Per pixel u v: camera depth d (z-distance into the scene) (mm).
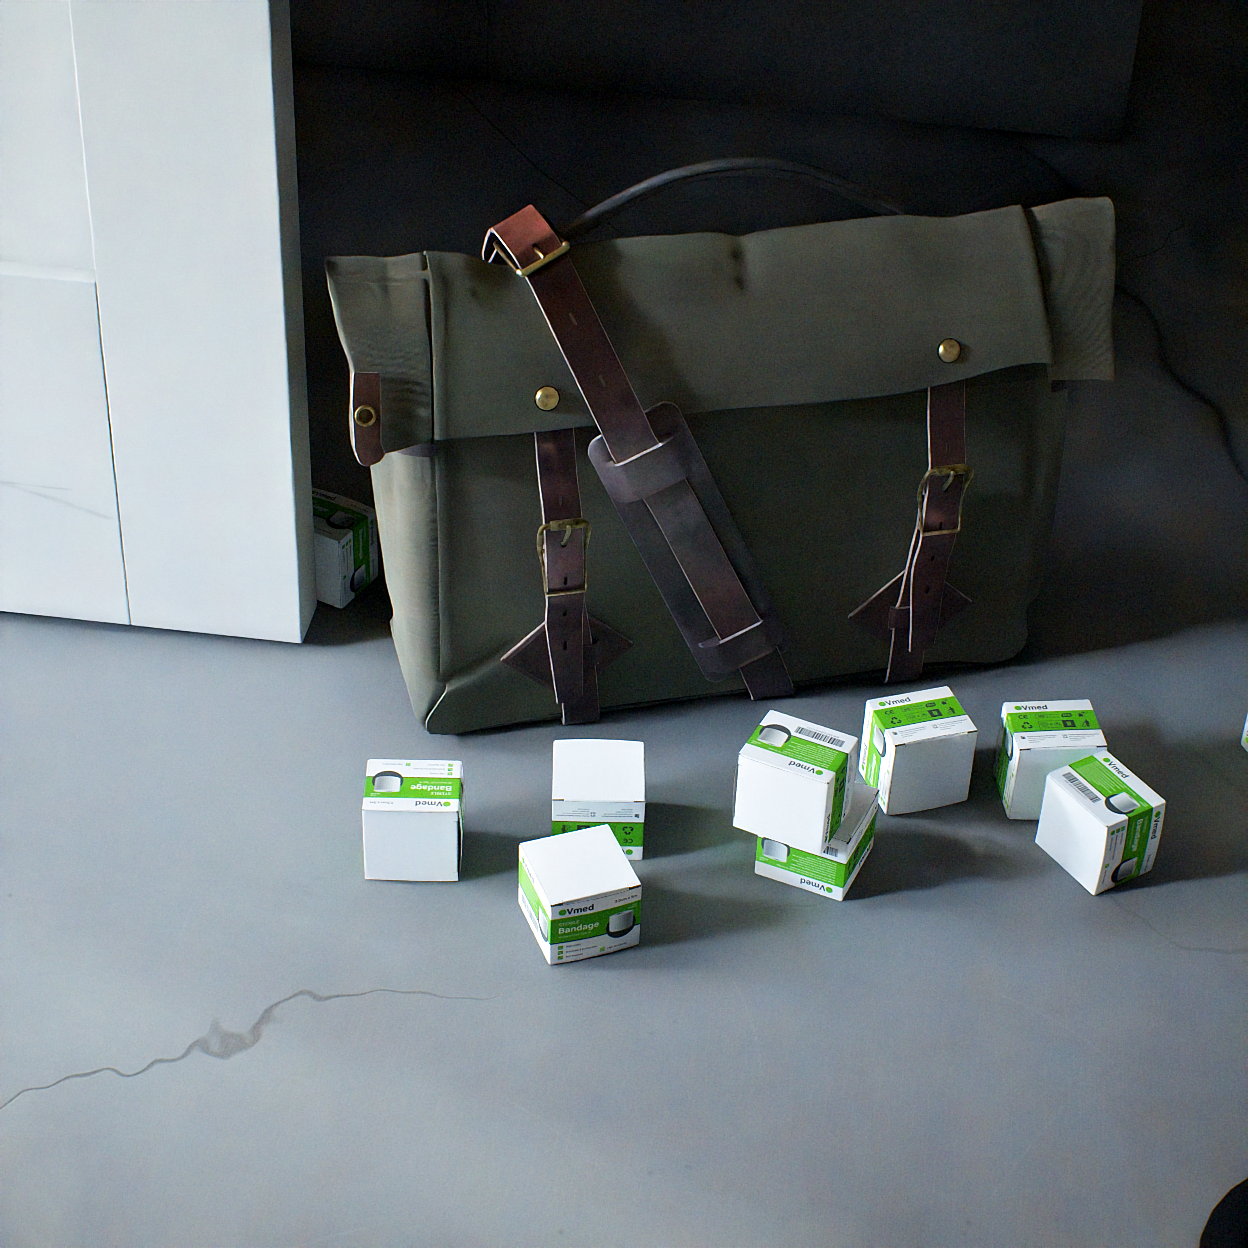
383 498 1347
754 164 1325
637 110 2104
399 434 1294
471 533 1344
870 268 1334
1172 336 1825
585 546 1351
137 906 1305
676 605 1392
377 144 2036
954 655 1478
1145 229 1960
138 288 1348
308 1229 1137
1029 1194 1167
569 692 1412
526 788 1392
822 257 1330
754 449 1361
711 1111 1203
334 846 1348
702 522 1358
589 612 1391
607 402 1303
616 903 1269
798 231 1332
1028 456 1406
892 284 1338
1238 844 1373
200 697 1447
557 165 2015
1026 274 1353
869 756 1392
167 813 1365
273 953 1280
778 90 2106
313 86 2122
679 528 1356
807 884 1329
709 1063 1229
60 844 1341
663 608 1403
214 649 1484
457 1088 1210
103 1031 1232
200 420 1393
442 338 1286
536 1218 1147
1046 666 1498
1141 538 1611
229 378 1374
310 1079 1211
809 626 1437
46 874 1322
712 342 1320
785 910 1319
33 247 1358
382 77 2141
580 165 2017
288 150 1313
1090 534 1613
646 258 1309
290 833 1355
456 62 2135
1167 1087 1225
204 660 1476
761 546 1394
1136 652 1512
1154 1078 1230
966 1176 1175
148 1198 1148
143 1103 1195
